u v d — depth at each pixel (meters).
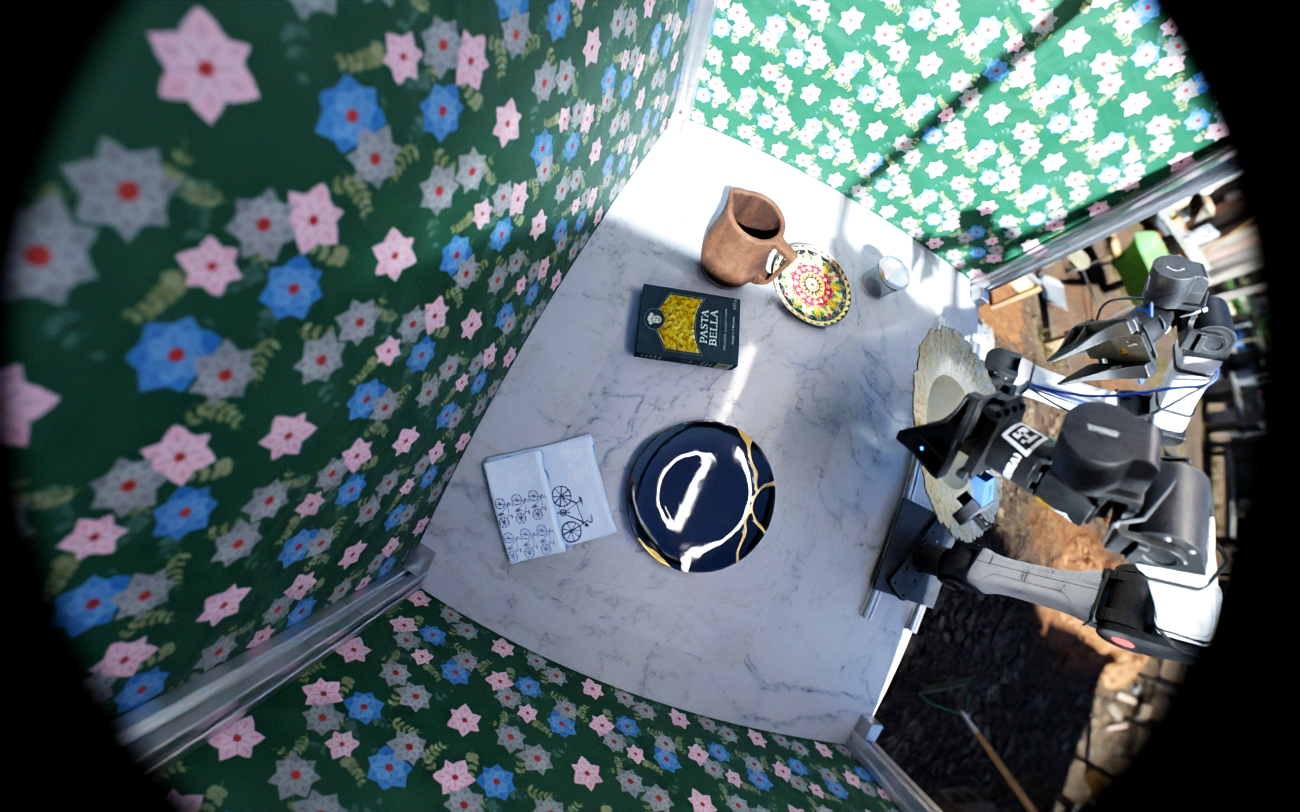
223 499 0.148
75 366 0.059
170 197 0.078
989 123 0.409
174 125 0.067
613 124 0.479
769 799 0.289
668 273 0.651
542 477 0.530
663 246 0.667
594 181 0.535
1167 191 0.240
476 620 0.477
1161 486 0.111
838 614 0.514
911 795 0.275
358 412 0.263
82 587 0.060
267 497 0.185
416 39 0.147
